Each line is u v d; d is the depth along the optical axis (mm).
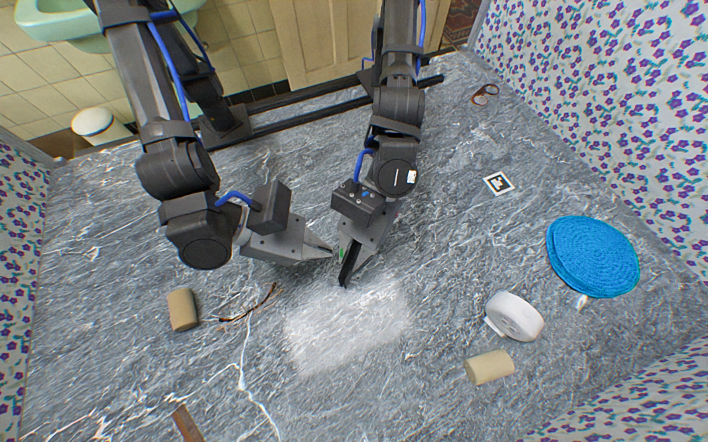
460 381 489
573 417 438
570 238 579
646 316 533
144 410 476
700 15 442
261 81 1730
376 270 582
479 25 845
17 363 495
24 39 1161
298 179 690
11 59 1198
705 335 509
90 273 588
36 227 619
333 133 758
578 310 540
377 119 352
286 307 550
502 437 452
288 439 455
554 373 492
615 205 644
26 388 493
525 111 785
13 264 547
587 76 624
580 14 595
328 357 509
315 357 509
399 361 504
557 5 631
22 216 598
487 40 845
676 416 346
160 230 631
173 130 310
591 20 580
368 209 344
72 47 1243
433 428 459
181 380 496
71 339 529
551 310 541
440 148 728
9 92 1291
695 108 483
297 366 503
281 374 498
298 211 649
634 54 535
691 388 384
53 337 531
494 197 658
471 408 471
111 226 638
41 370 506
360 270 582
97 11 321
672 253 589
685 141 510
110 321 543
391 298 555
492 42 830
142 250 610
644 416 371
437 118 777
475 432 456
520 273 574
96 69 1346
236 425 465
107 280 580
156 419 470
